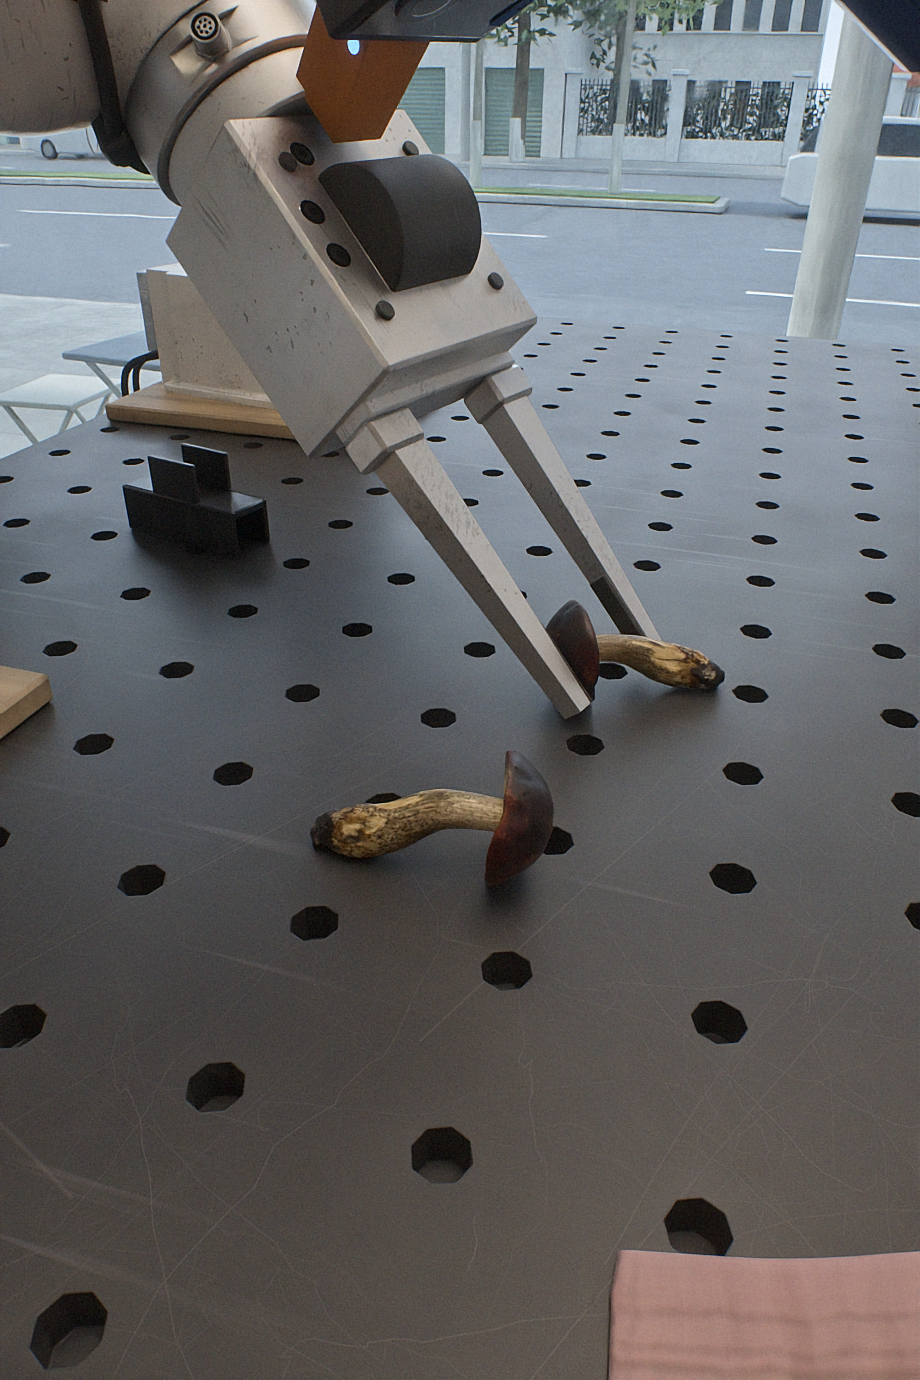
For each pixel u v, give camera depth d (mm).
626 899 249
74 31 272
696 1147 189
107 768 294
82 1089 198
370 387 284
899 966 230
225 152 276
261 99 281
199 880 252
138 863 257
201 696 330
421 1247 172
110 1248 170
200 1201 178
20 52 269
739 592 409
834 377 748
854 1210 178
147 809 277
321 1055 206
